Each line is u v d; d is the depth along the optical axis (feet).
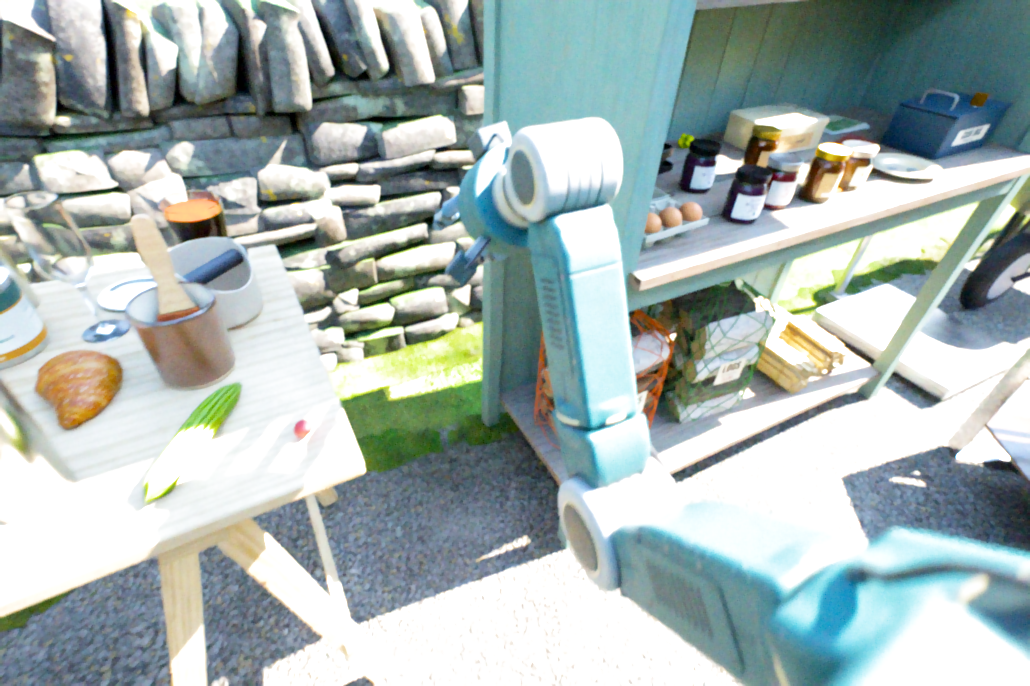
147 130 4.686
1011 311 8.106
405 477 5.272
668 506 1.461
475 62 5.689
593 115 2.908
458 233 6.487
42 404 2.476
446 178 6.146
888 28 5.389
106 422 2.411
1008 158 4.676
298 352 2.821
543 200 1.316
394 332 6.597
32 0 4.385
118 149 4.642
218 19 4.465
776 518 1.131
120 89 4.395
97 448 2.304
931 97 4.797
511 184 1.456
